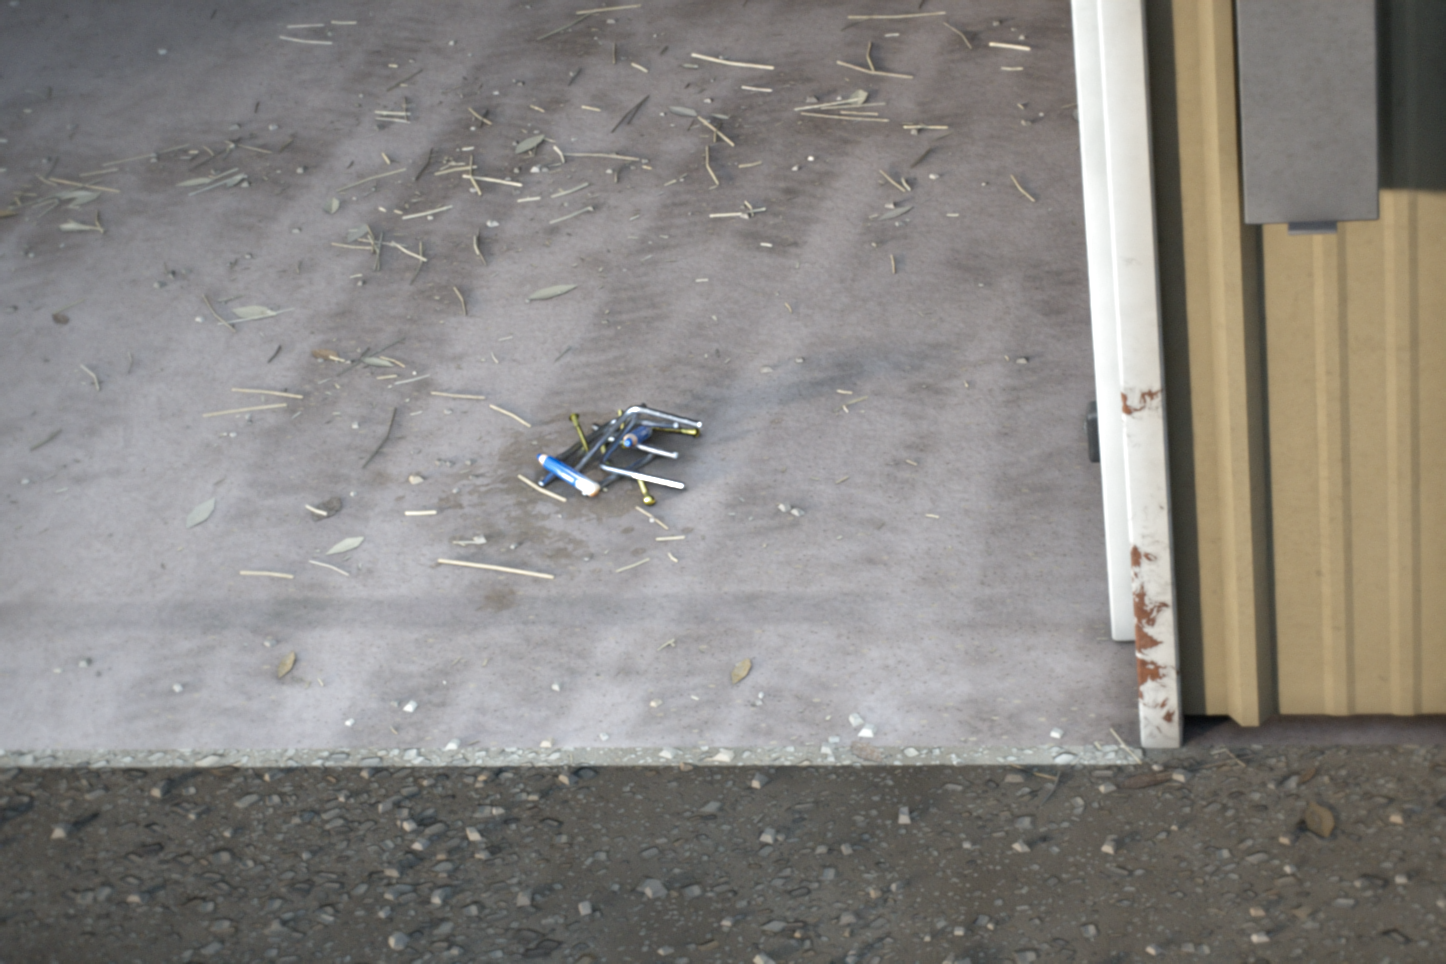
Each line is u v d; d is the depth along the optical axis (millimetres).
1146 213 2687
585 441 3559
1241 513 2821
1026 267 3860
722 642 3194
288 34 4846
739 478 3483
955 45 4507
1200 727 2970
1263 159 2562
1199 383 2785
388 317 3938
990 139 4207
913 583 3251
